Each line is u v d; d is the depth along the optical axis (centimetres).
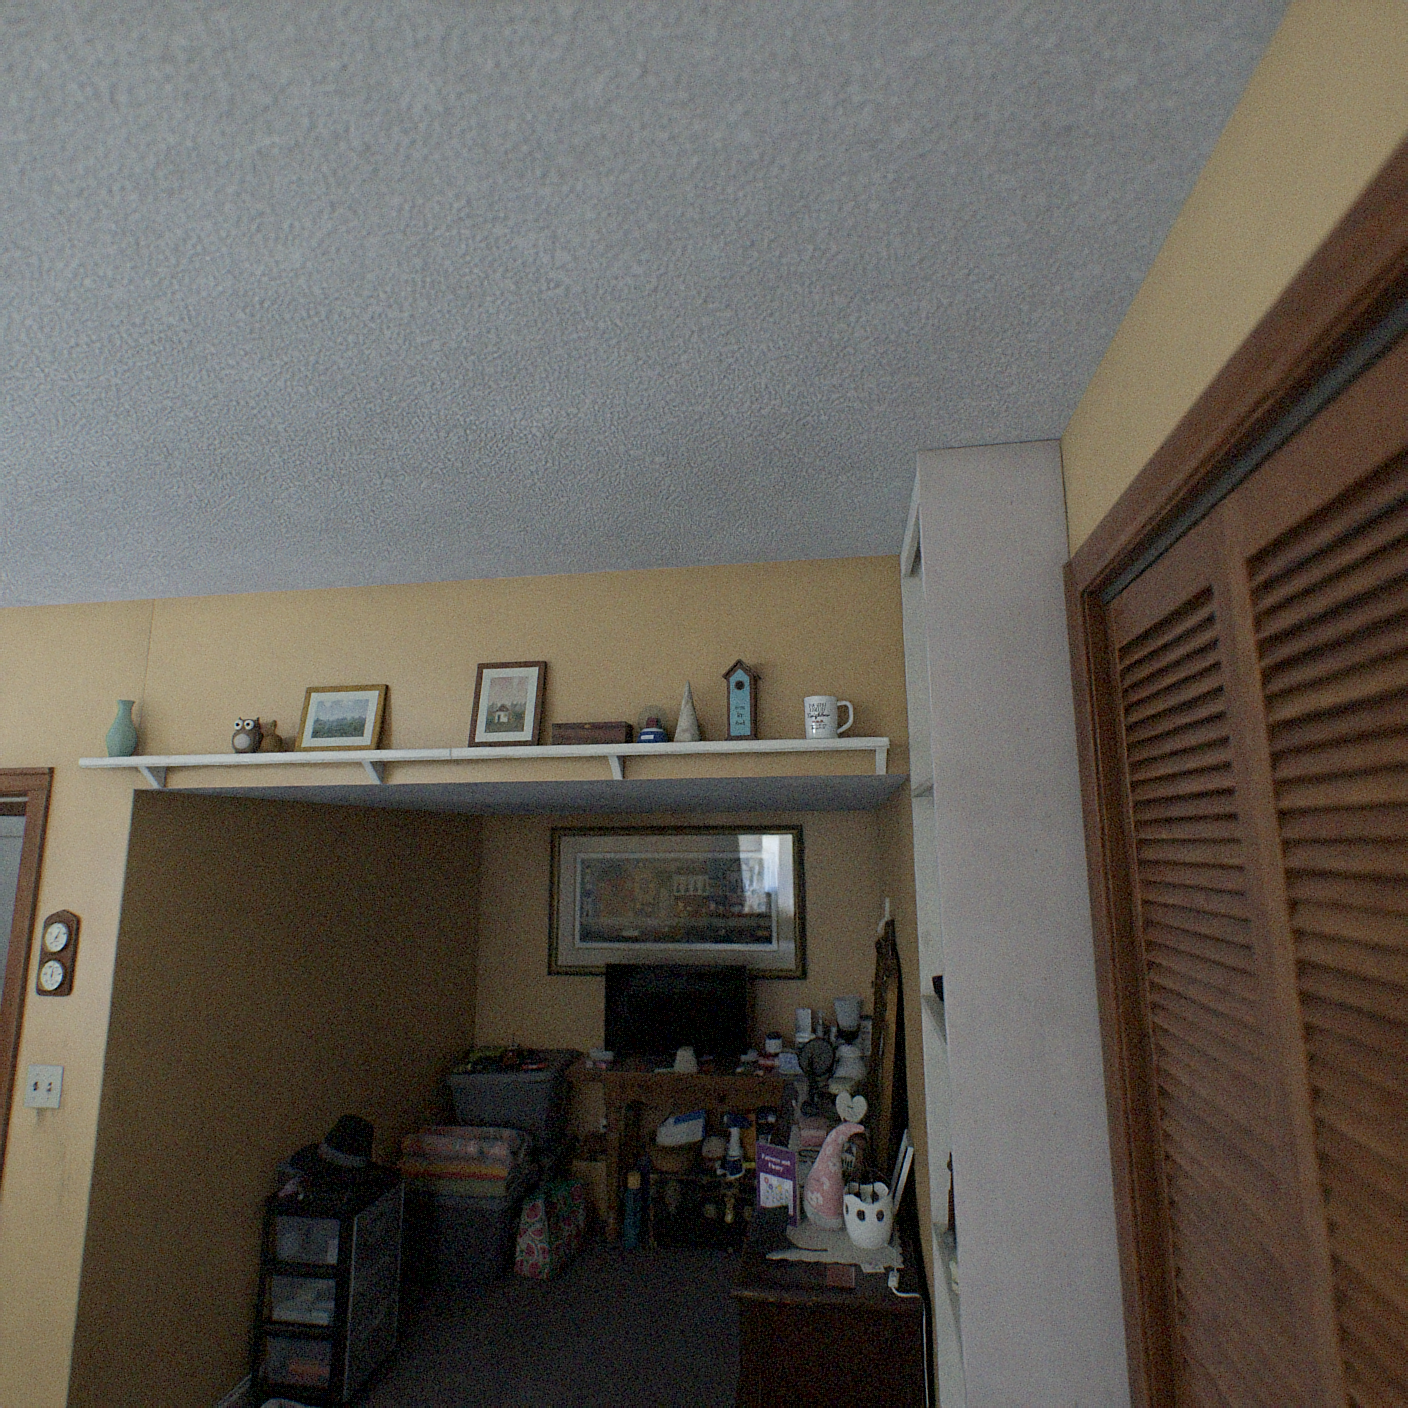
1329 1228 81.7
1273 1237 93.6
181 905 261.8
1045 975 142.3
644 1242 392.9
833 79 83.0
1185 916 115.2
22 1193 230.2
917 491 169.3
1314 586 82.9
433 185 96.0
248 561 222.8
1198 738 107.8
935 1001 190.9
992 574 155.1
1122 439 123.7
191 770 243.6
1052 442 157.4
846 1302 200.4
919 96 85.0
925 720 210.0
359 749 230.8
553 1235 364.8
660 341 126.2
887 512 192.5
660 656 226.3
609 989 423.5
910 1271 212.5
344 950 345.3
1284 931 87.3
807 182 96.0
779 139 90.1
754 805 380.8
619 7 75.7
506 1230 362.4
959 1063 142.1
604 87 83.7
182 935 261.8
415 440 156.7
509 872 473.9
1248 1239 99.6
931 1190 192.0
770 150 91.5
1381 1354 73.9
